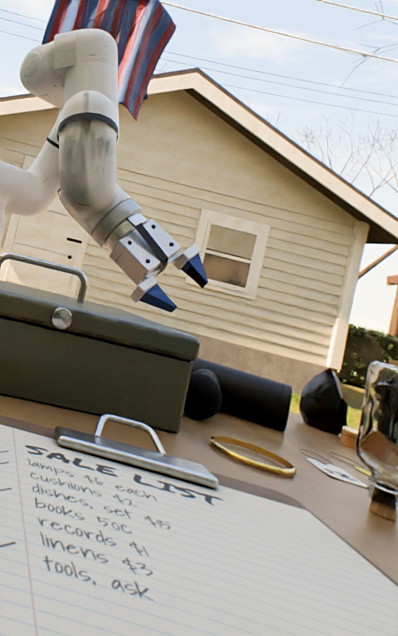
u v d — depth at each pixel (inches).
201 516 13.22
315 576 11.92
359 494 19.78
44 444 15.10
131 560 10.30
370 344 490.77
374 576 12.83
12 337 19.87
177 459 16.00
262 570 11.45
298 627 9.83
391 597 12.08
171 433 20.76
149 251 32.12
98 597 8.91
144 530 11.64
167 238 32.89
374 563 14.10
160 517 12.50
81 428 18.27
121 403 20.51
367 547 15.01
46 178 42.37
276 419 26.55
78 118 32.11
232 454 19.52
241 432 24.20
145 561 10.41
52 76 37.72
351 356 488.77
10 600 8.24
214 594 10.01
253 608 9.96
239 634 9.09
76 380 20.24
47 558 9.58
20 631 7.67
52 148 42.60
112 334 20.41
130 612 8.77
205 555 11.34
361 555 13.94
